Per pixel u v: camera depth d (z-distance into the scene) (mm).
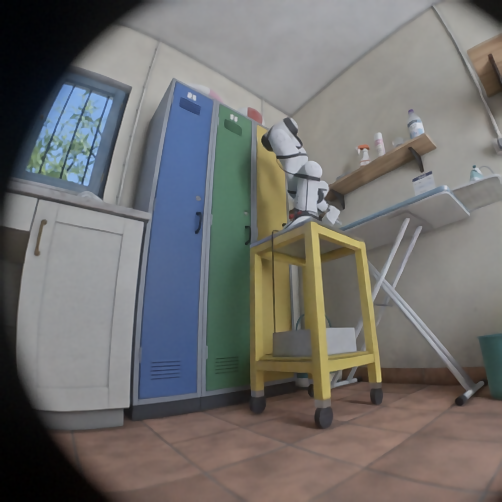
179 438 757
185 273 1205
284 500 427
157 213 1175
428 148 1567
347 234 1175
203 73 2082
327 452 638
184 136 1359
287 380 1453
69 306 799
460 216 1333
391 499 406
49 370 711
